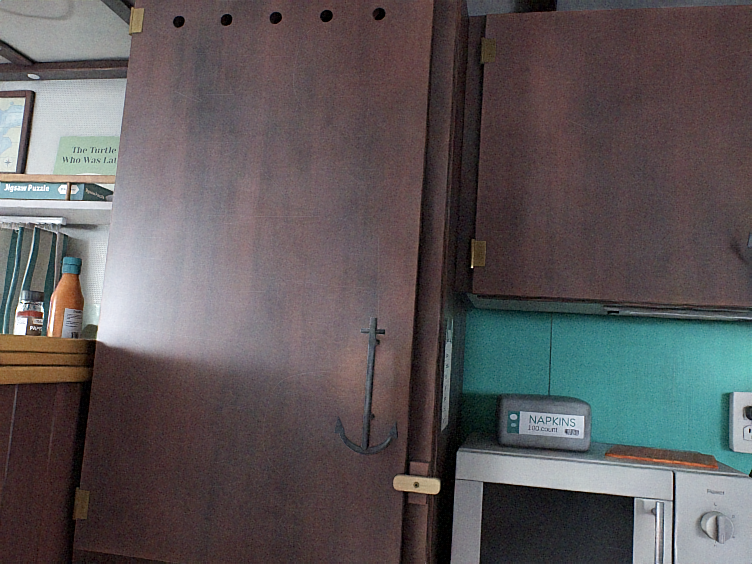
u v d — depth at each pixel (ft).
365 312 3.393
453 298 3.894
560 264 3.715
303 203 3.532
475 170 3.943
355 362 3.371
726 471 3.404
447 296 3.566
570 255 3.711
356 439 3.321
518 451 3.653
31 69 5.682
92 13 4.773
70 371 3.526
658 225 3.639
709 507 3.267
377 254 3.418
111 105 5.711
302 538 3.312
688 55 3.721
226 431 3.458
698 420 4.506
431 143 3.504
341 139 3.535
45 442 3.435
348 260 3.445
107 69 5.545
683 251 3.597
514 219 3.796
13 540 3.241
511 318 4.833
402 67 3.519
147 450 3.530
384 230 3.427
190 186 3.674
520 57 3.907
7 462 3.185
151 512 3.483
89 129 5.724
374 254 3.422
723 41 3.693
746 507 3.235
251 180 3.607
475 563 3.447
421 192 3.416
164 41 3.822
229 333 3.522
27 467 3.314
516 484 3.458
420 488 3.179
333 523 3.291
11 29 5.109
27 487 3.320
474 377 4.832
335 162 3.526
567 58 3.852
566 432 3.792
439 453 3.510
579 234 3.715
